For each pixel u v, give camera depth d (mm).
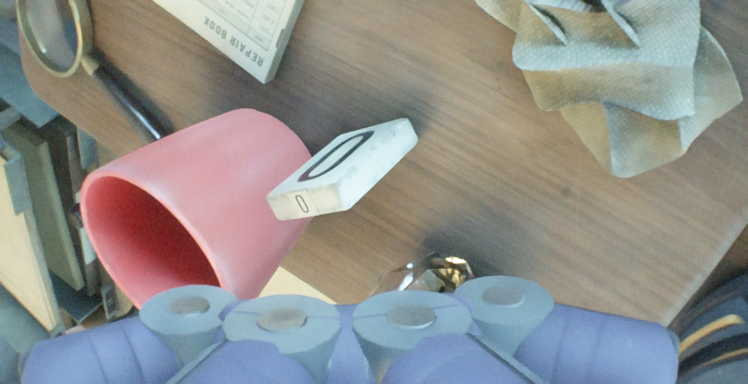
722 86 216
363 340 109
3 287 810
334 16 301
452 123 297
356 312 117
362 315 116
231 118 345
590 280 299
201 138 321
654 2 204
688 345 1044
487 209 312
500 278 129
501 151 290
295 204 286
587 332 110
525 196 296
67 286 838
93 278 789
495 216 311
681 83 218
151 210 369
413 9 276
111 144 468
